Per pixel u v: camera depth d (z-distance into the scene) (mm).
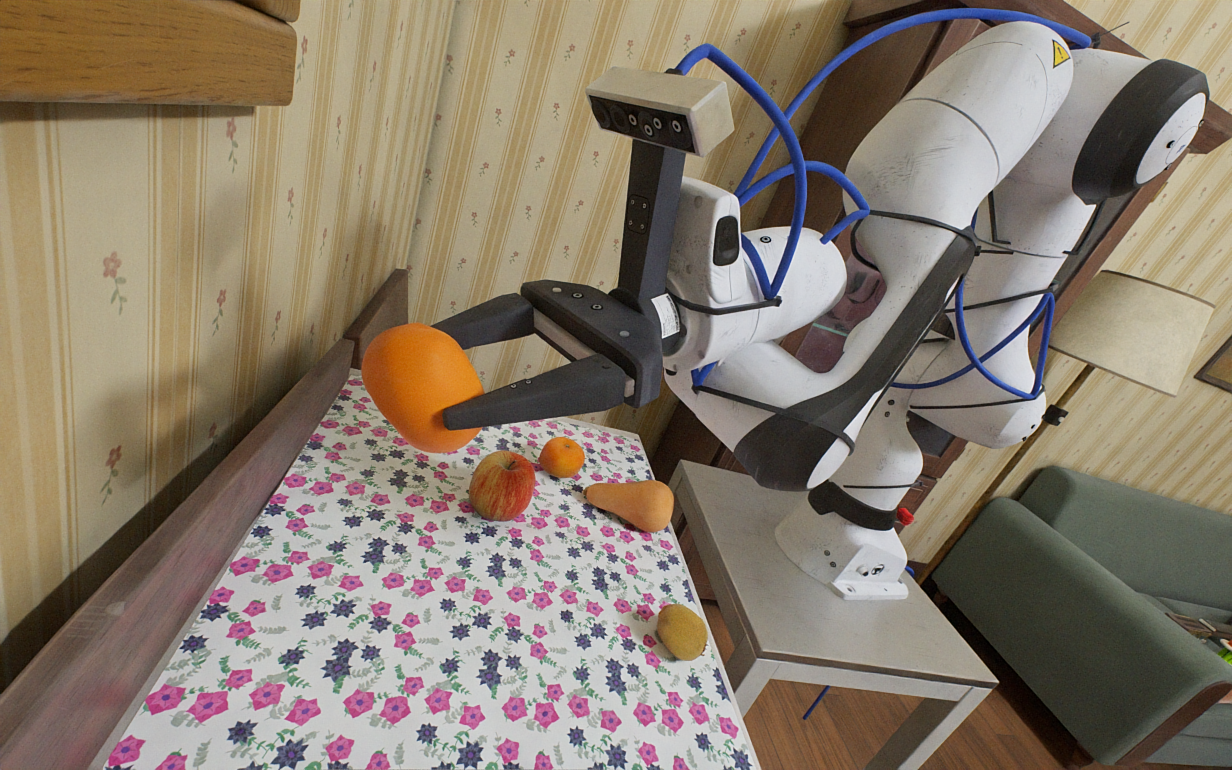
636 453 891
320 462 605
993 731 1955
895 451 737
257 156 445
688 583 650
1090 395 2218
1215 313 2129
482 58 1305
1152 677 1743
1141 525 2357
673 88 267
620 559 640
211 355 453
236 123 400
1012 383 643
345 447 643
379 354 255
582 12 1300
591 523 680
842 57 403
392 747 385
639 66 1372
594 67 1355
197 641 402
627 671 509
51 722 270
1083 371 1784
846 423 397
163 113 317
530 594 547
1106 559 2363
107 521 369
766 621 680
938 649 763
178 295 380
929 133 419
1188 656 1689
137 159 305
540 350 1682
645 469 855
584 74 1358
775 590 742
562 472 725
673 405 1871
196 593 414
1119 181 462
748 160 1529
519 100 1358
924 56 1123
